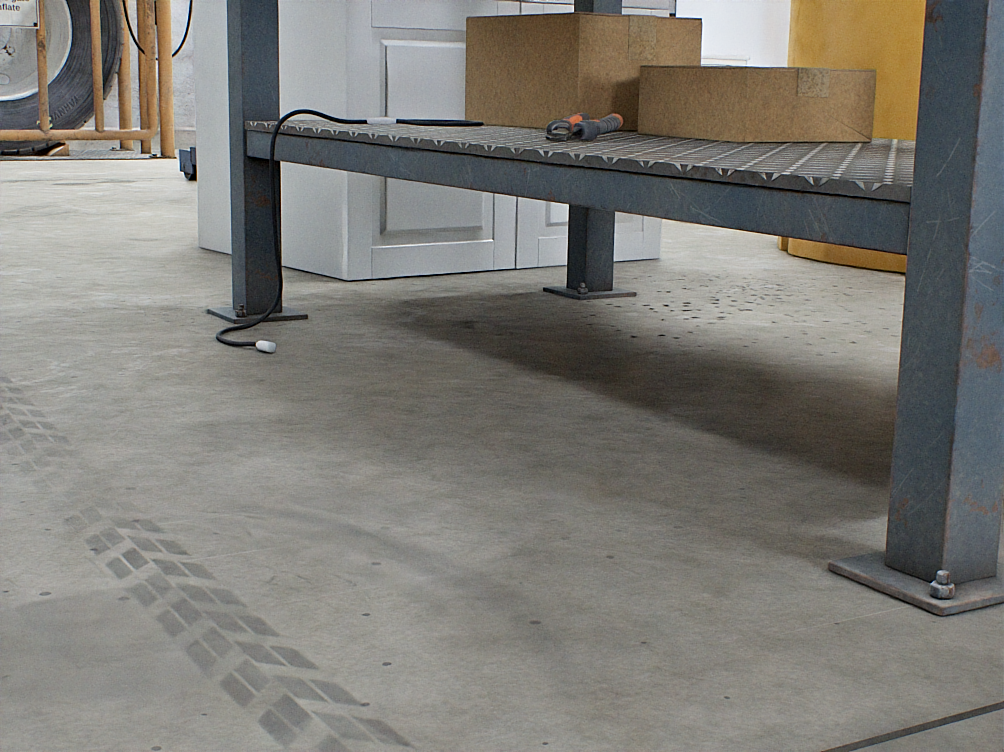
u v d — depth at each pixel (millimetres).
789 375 1966
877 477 1467
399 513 1316
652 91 1981
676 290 2733
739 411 1747
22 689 929
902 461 1146
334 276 2797
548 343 2166
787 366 2027
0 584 1116
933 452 1118
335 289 2662
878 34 3003
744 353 2117
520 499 1366
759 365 2031
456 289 2691
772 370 1997
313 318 2345
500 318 2380
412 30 2749
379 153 1879
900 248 1135
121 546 1210
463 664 982
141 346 2081
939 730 896
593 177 1478
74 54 6348
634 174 1419
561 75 2108
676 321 2385
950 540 1119
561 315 2422
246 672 962
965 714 923
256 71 2250
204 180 3187
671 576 1163
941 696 946
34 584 1117
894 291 2776
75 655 984
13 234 3429
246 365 1961
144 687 935
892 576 1148
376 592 1115
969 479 1117
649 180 1399
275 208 2165
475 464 1486
